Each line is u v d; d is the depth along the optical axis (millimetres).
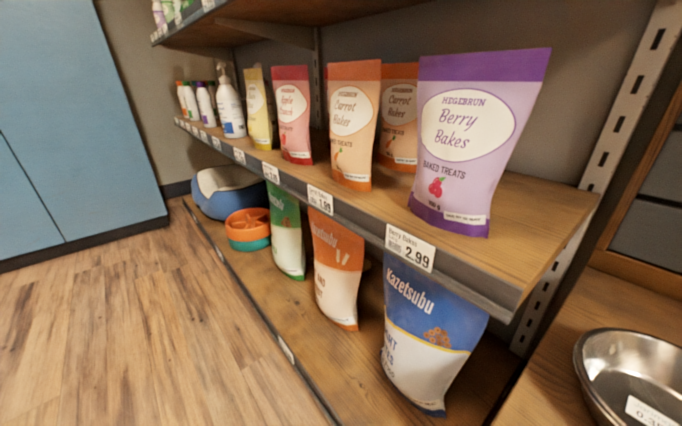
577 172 428
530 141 465
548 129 441
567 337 341
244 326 860
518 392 284
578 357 265
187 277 1075
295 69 486
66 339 826
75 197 1138
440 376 434
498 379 546
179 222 1485
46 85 980
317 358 592
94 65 1040
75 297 985
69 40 978
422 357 434
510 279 239
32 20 911
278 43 977
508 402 275
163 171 1708
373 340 630
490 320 637
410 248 304
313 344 623
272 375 718
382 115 508
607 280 433
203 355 772
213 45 1180
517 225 323
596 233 467
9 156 982
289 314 703
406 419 485
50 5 924
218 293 993
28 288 1031
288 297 757
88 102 1064
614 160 381
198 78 1656
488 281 244
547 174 460
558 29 395
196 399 667
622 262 427
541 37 413
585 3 367
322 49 805
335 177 462
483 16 463
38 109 988
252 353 776
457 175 277
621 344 291
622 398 268
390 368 498
